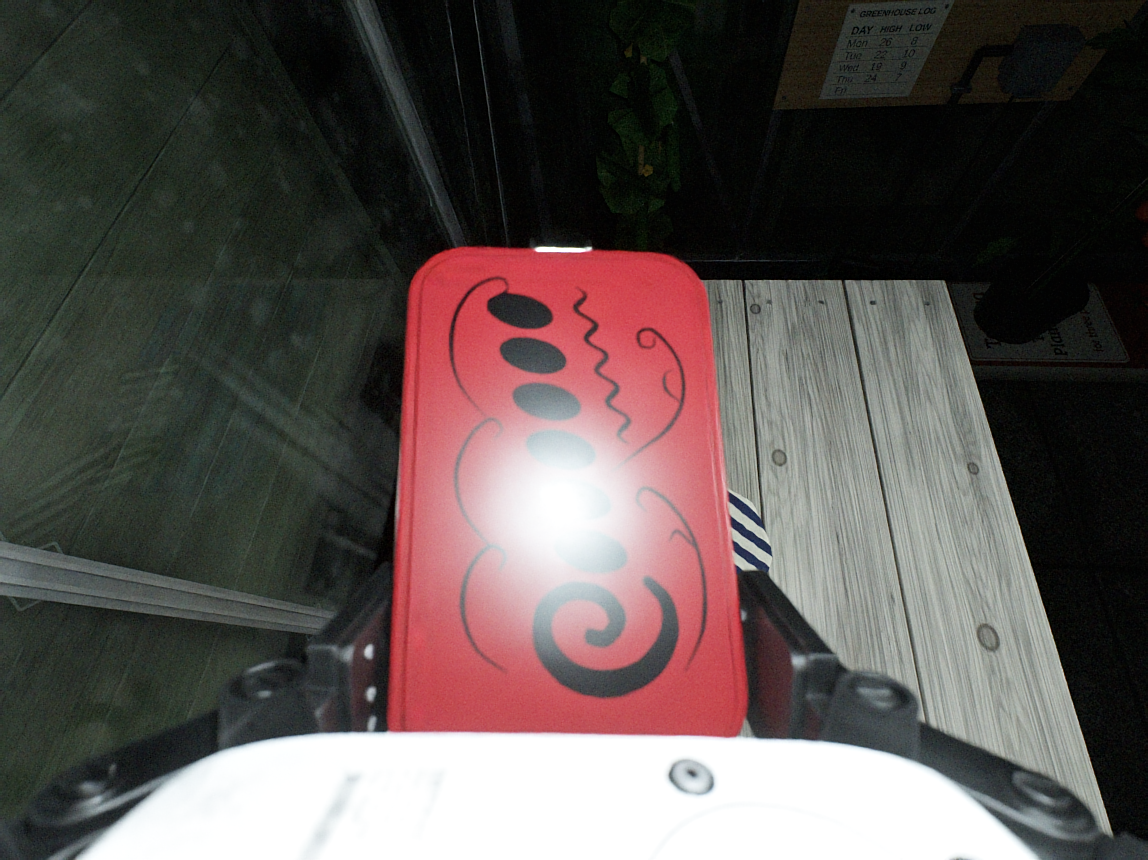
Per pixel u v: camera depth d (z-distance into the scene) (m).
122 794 0.069
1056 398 1.511
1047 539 1.342
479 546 0.112
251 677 0.088
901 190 1.383
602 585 0.113
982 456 0.596
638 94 0.948
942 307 0.690
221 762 0.060
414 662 0.106
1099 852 0.068
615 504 0.118
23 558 0.255
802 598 0.544
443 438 0.117
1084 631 1.242
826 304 0.707
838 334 0.684
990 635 0.515
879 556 0.556
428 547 0.111
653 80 0.939
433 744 0.063
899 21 1.049
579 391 0.123
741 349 0.686
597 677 0.109
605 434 0.122
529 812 0.052
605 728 0.107
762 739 0.108
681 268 0.136
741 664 0.114
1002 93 1.162
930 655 0.511
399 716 0.104
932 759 0.079
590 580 0.113
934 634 0.519
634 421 0.123
